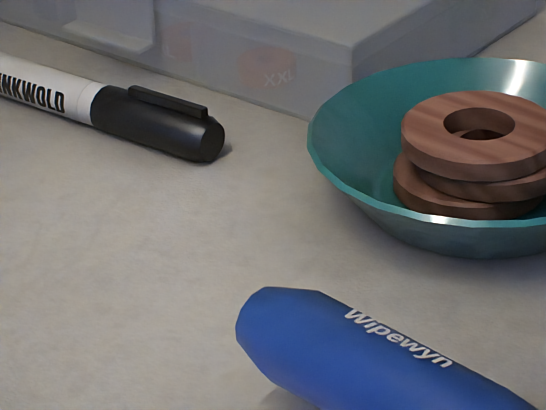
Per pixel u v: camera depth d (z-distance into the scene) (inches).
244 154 19.18
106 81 21.27
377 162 18.33
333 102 18.25
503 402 12.27
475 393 12.37
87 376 15.14
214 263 16.92
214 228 17.59
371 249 17.05
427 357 12.81
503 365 15.03
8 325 16.00
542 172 16.85
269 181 18.53
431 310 15.93
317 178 18.55
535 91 18.85
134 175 18.81
